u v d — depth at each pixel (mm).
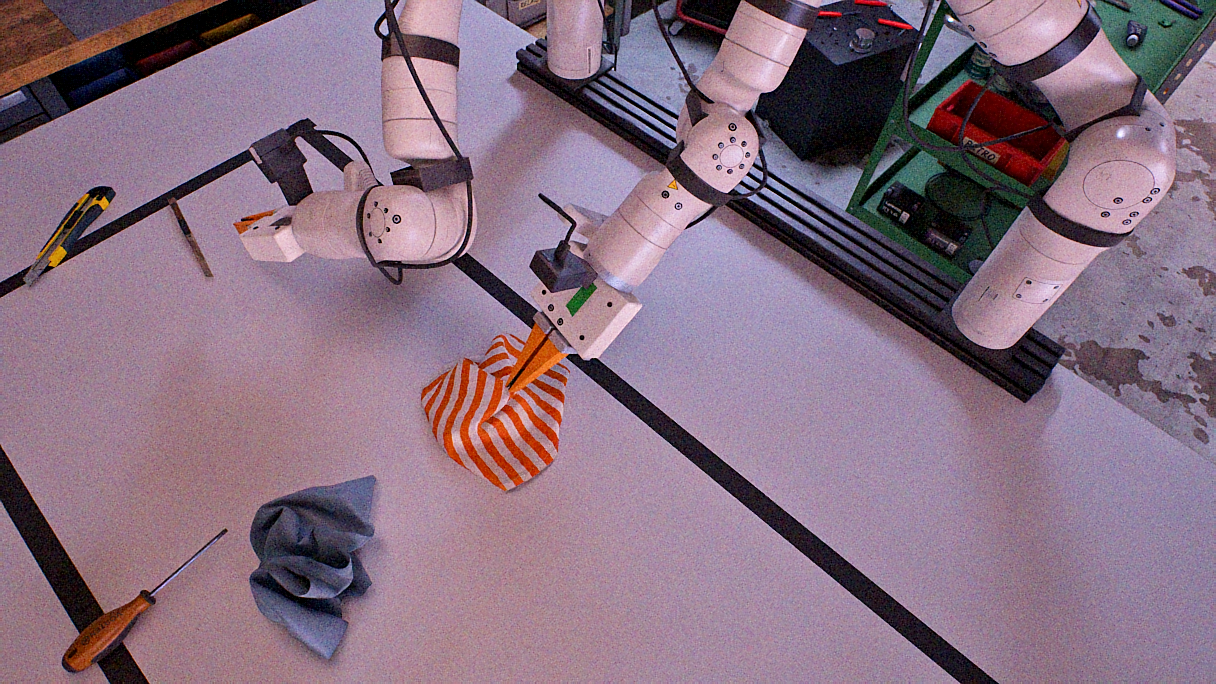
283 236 757
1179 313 2216
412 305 961
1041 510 831
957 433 886
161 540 763
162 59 1772
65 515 772
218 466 815
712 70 699
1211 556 806
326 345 918
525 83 1251
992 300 856
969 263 2082
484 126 1179
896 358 948
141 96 1188
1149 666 733
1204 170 2636
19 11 1387
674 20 3022
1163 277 2303
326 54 1275
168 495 792
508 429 849
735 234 1064
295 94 1206
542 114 1204
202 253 989
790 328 969
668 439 863
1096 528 821
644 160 1149
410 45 624
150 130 1139
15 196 1044
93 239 1002
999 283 838
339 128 1161
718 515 811
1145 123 662
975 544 804
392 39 620
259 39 1294
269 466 819
